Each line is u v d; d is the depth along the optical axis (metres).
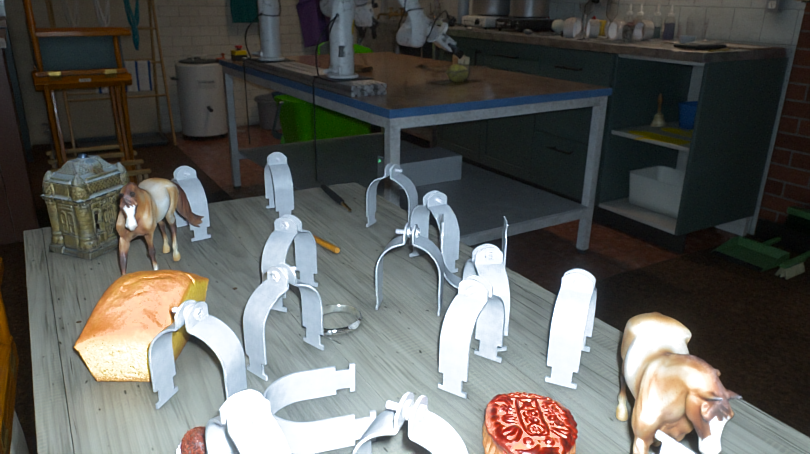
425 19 2.542
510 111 2.387
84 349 0.622
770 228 3.052
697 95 3.263
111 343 0.619
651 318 0.518
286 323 0.761
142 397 0.620
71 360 0.680
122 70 3.083
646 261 2.819
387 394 0.629
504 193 2.973
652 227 3.020
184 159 4.410
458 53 2.743
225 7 5.144
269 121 5.355
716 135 2.759
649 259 2.840
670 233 2.937
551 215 2.694
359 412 0.602
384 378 0.655
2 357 1.168
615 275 2.678
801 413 1.806
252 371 0.660
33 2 4.483
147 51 4.955
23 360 2.013
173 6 4.948
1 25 3.908
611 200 3.262
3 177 2.829
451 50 2.715
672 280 2.638
